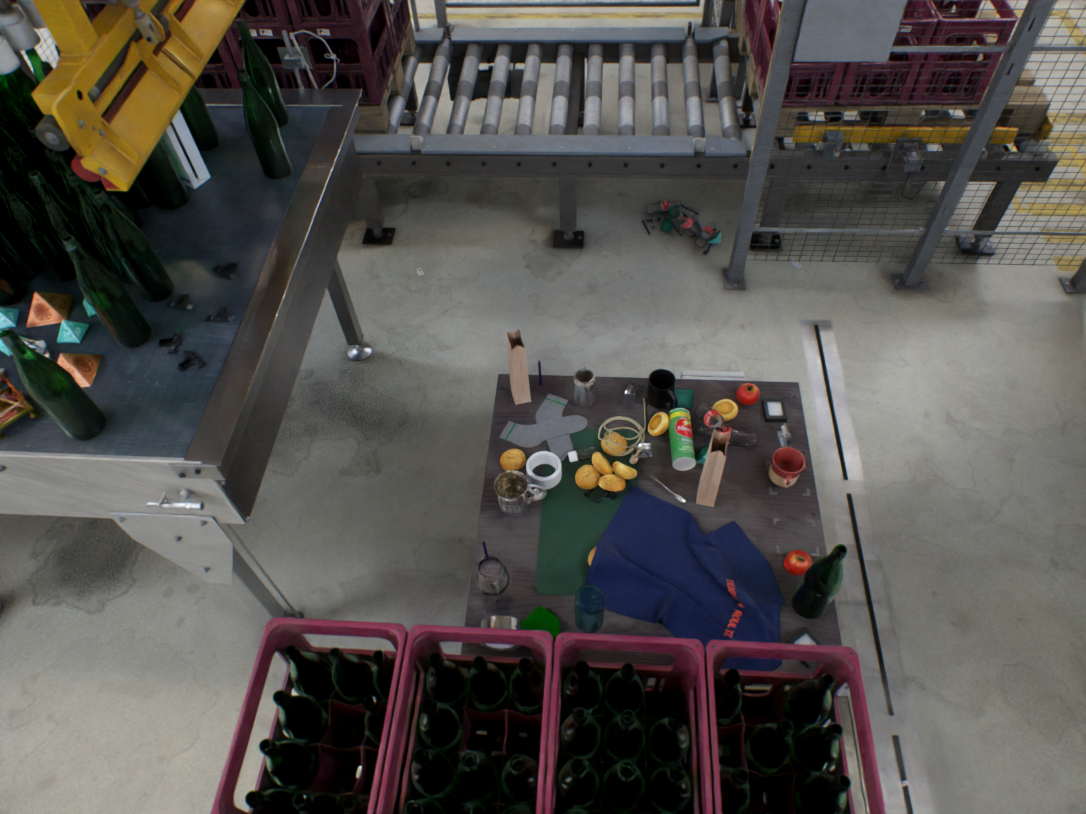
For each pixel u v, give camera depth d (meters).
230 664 2.581
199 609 2.703
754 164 3.046
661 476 2.203
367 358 3.375
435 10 4.957
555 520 2.126
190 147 2.199
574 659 1.661
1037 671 2.470
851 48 2.628
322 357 3.389
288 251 2.078
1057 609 2.589
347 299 3.121
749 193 3.158
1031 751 2.330
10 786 2.377
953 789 2.276
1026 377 3.179
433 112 3.656
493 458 2.261
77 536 2.896
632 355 3.329
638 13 5.110
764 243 3.700
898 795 2.272
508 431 2.313
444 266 3.710
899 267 3.591
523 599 1.996
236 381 1.810
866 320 3.401
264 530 2.882
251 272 2.034
